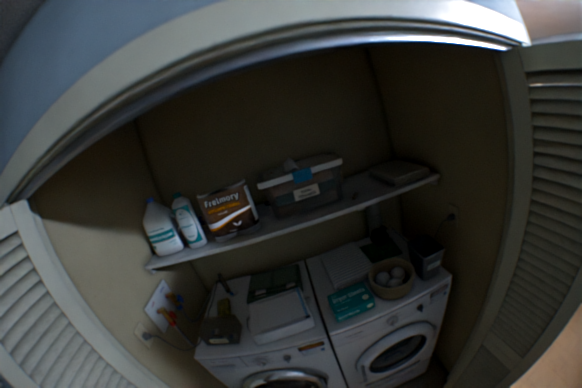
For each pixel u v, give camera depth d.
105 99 0.195
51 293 0.227
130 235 0.788
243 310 0.932
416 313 0.754
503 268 0.449
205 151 1.148
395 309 0.716
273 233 0.845
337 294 0.820
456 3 0.216
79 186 0.533
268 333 0.702
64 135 0.195
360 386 0.900
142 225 0.907
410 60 0.803
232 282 1.186
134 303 0.641
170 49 0.196
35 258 0.213
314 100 1.163
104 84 0.189
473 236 0.731
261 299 0.968
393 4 0.213
